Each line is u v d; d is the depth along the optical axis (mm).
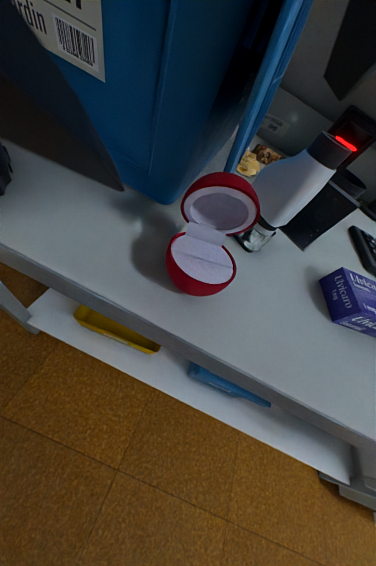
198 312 154
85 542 608
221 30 102
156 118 144
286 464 933
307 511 862
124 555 622
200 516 732
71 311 801
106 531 634
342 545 841
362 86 424
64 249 141
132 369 767
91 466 700
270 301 190
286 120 488
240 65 144
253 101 106
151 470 751
